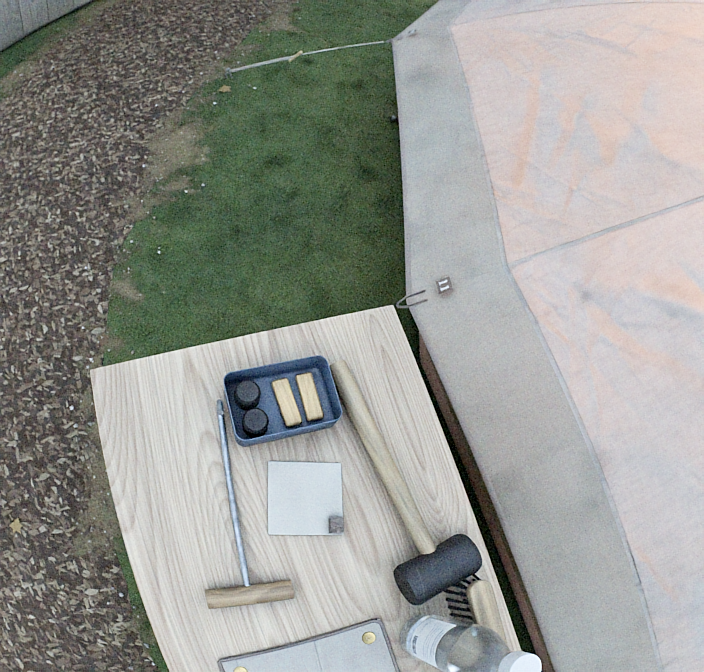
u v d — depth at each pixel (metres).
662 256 0.886
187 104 1.814
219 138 1.765
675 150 0.936
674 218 0.877
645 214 0.910
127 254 1.456
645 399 0.861
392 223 1.767
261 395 0.591
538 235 1.024
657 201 0.907
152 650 0.984
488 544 1.334
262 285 1.529
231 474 0.536
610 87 1.112
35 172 1.503
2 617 0.876
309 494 0.551
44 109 1.648
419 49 1.549
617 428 0.874
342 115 1.983
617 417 0.878
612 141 1.035
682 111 0.968
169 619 0.448
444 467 0.608
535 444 0.947
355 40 2.326
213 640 0.449
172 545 0.488
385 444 0.576
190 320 1.419
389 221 1.767
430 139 1.318
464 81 1.355
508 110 1.224
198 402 0.569
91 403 1.231
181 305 1.432
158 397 0.559
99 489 1.138
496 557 1.320
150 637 0.997
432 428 0.628
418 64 1.510
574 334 0.946
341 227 1.702
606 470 0.867
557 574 0.873
